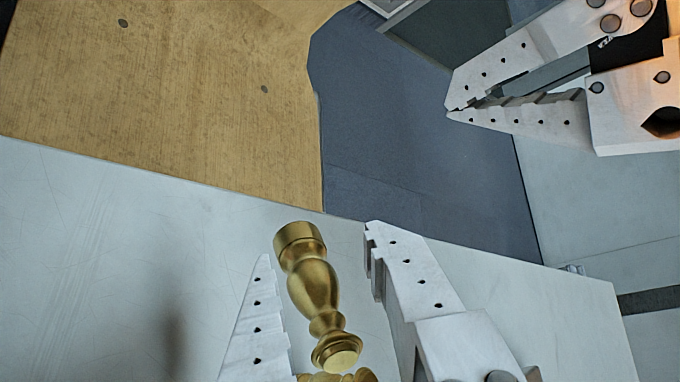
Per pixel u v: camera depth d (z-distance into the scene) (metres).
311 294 0.151
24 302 0.187
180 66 0.635
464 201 1.955
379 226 0.166
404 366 0.133
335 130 1.547
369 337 0.304
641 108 0.185
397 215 1.628
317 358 0.139
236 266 0.255
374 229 0.165
